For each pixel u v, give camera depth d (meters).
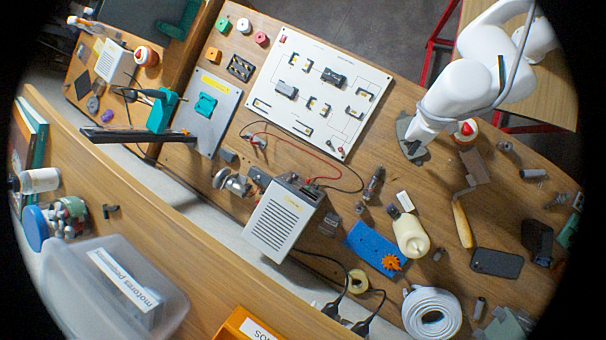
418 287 0.702
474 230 0.657
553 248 0.595
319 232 0.779
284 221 0.645
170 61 0.816
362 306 0.768
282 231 0.650
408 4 1.435
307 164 0.770
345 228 0.756
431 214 0.686
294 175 0.709
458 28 0.741
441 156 0.667
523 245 0.605
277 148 0.792
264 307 0.284
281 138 0.780
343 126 0.715
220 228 0.792
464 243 0.642
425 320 0.713
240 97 0.807
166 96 0.647
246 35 0.787
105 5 0.565
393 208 0.685
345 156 0.721
